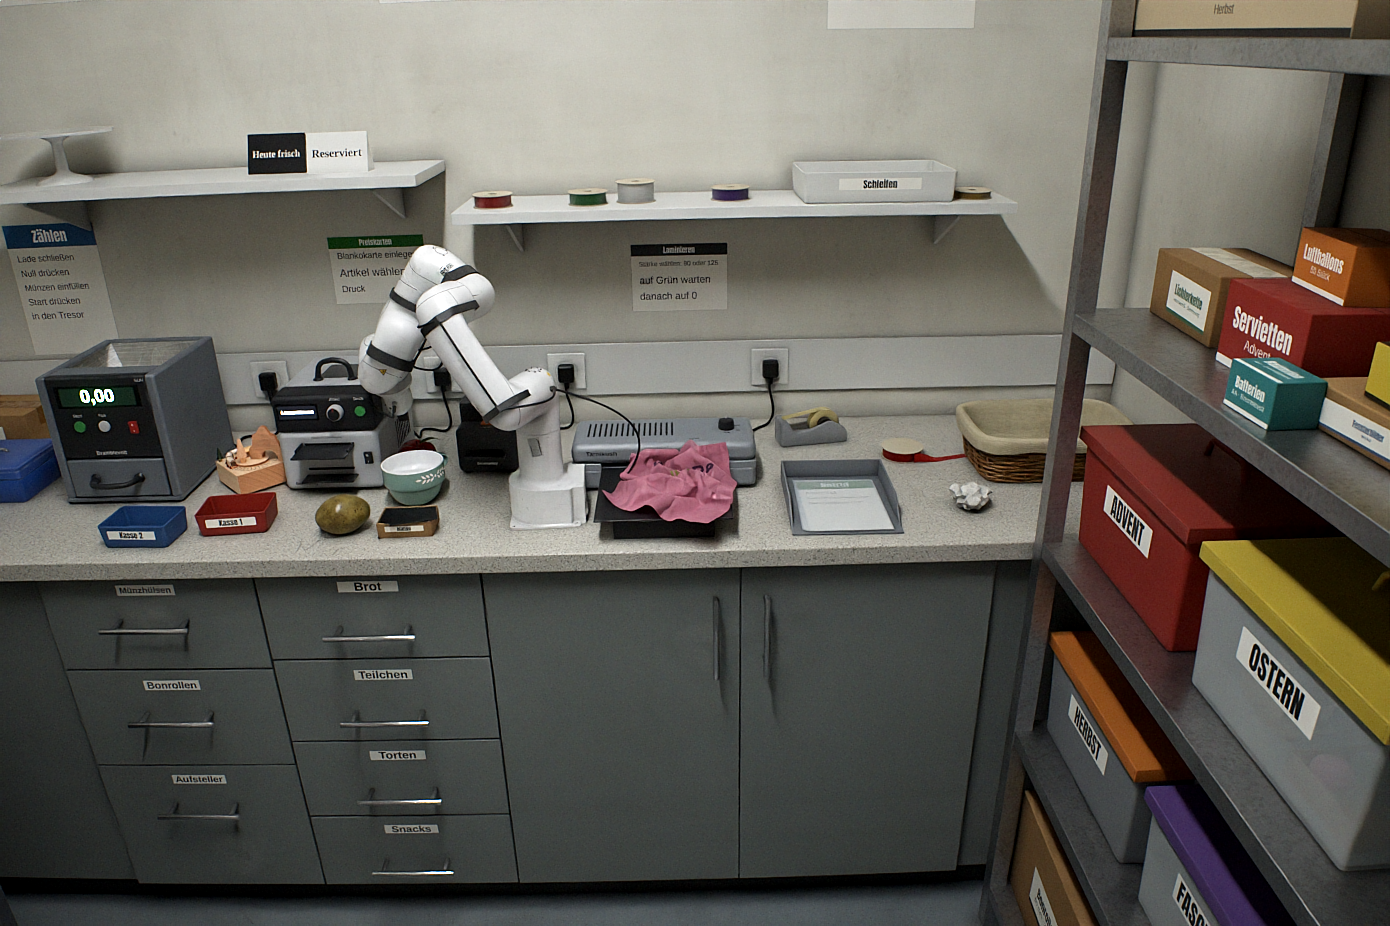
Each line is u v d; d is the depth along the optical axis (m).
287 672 1.836
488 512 1.864
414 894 2.144
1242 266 1.350
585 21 1.954
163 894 2.140
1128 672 1.349
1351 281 1.091
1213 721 1.218
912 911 2.080
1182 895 1.303
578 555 1.709
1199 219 1.865
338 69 1.981
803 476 1.976
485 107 2.017
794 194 2.026
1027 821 1.884
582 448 1.902
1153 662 1.339
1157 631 1.386
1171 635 1.348
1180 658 1.346
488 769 1.933
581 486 1.783
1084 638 1.742
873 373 2.249
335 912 2.100
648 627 1.807
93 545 1.764
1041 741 1.797
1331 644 1.012
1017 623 1.838
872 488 1.912
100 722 1.878
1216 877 1.229
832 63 1.993
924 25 1.965
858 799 1.978
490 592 1.772
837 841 2.022
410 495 1.863
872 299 2.191
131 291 2.155
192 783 1.940
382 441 1.950
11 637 1.820
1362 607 1.076
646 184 1.939
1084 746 1.643
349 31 1.952
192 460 1.969
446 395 2.254
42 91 1.982
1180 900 1.308
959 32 1.972
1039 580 1.697
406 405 1.900
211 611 1.781
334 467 1.939
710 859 2.036
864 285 2.179
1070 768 1.713
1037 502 1.857
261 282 2.153
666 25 1.960
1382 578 1.093
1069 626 1.843
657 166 2.070
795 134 2.048
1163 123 1.989
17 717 1.894
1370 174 1.379
